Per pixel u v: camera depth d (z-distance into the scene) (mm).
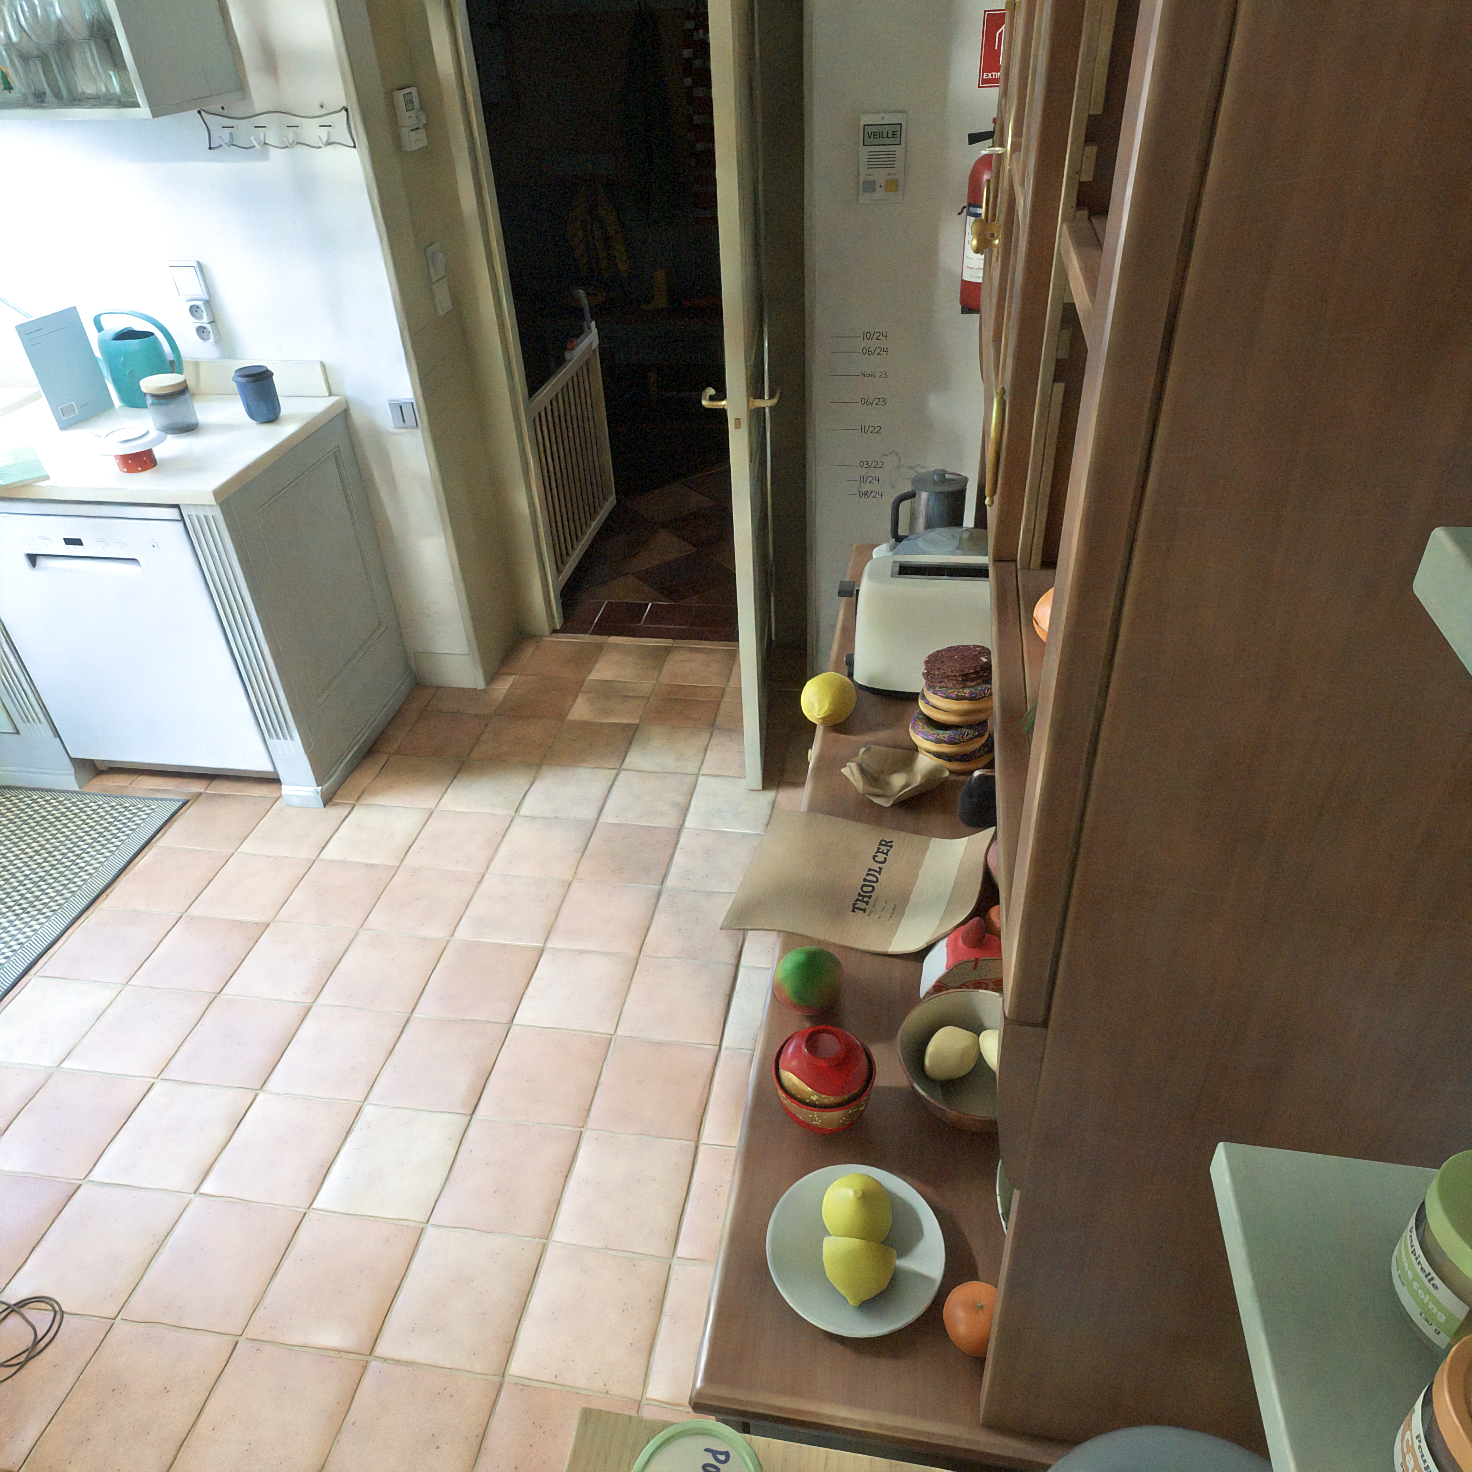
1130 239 356
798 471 3168
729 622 3670
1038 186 794
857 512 2868
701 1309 1817
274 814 2938
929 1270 911
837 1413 845
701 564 4031
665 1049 2245
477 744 3167
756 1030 2274
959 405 2665
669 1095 2154
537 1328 1804
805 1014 1134
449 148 2830
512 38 4818
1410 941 500
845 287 2553
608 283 5331
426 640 3349
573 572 4026
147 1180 2064
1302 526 400
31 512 2561
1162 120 336
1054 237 811
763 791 2920
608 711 3269
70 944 2578
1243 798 471
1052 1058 586
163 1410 1737
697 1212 1953
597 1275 1871
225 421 2789
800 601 3413
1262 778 464
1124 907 517
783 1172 1008
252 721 2827
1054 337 836
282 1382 1760
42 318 2695
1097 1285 700
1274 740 452
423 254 2842
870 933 1240
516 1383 1739
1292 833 477
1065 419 885
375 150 2583
